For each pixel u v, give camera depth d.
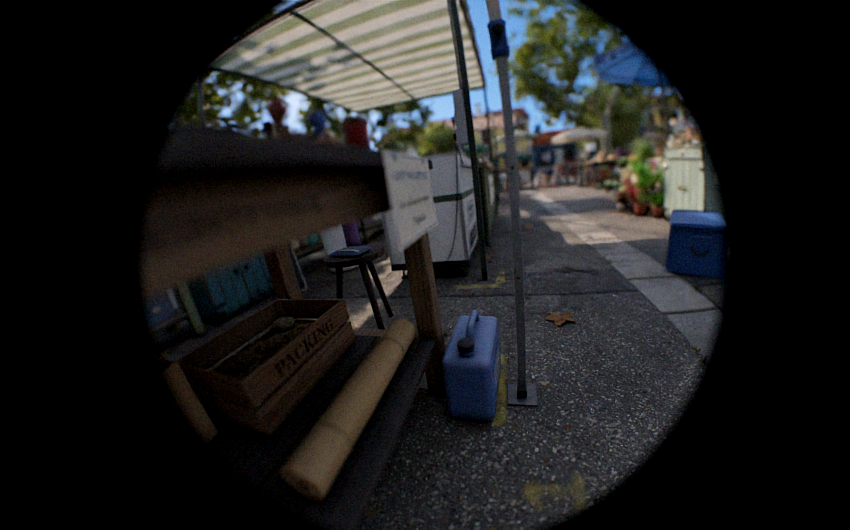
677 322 1.040
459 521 0.507
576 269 1.822
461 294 1.704
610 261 1.840
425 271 0.788
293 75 2.866
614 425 0.667
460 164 1.796
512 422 0.756
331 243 2.521
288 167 0.281
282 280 0.956
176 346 1.461
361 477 0.431
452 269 2.211
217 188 0.231
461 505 0.545
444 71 3.404
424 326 0.851
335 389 0.677
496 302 1.529
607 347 0.997
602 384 0.825
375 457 0.470
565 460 0.607
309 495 0.386
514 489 0.562
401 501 0.571
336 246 2.527
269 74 2.703
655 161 3.596
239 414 0.533
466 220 1.920
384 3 1.808
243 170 0.236
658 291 1.333
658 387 0.747
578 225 3.125
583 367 0.921
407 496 0.582
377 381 0.586
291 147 0.255
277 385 0.563
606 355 0.955
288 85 3.162
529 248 2.482
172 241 0.189
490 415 0.754
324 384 0.697
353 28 2.086
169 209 0.186
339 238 2.513
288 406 0.585
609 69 3.529
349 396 0.527
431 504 0.556
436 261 1.983
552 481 0.561
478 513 0.520
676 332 0.977
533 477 0.582
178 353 1.372
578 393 0.812
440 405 0.866
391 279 2.188
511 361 1.027
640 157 4.023
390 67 3.136
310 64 2.642
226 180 0.240
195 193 0.209
